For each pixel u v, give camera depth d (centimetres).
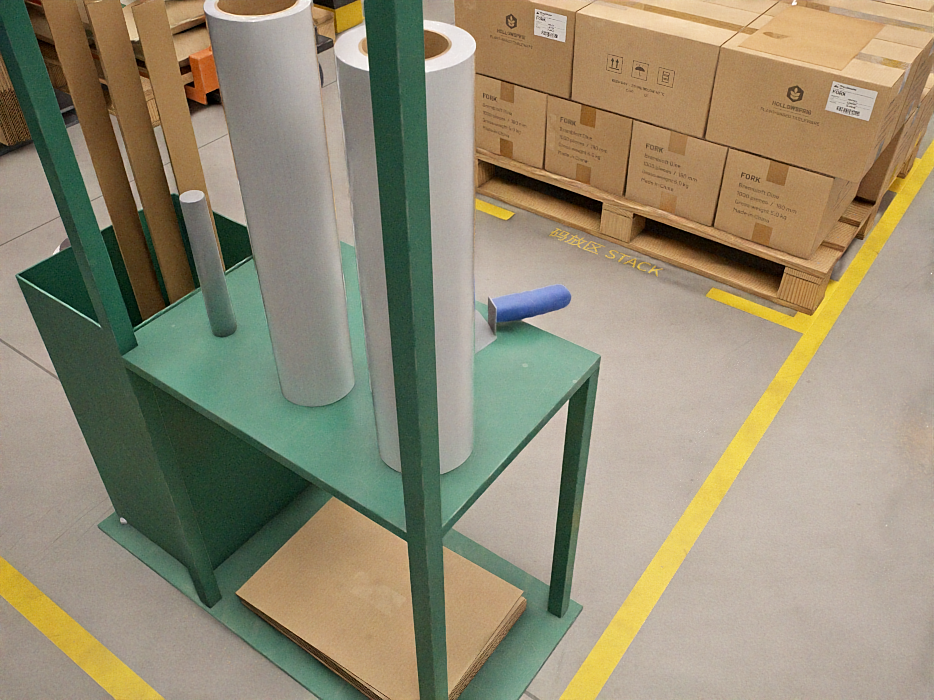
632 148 236.4
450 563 162.8
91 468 187.7
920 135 270.7
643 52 219.2
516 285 238.9
